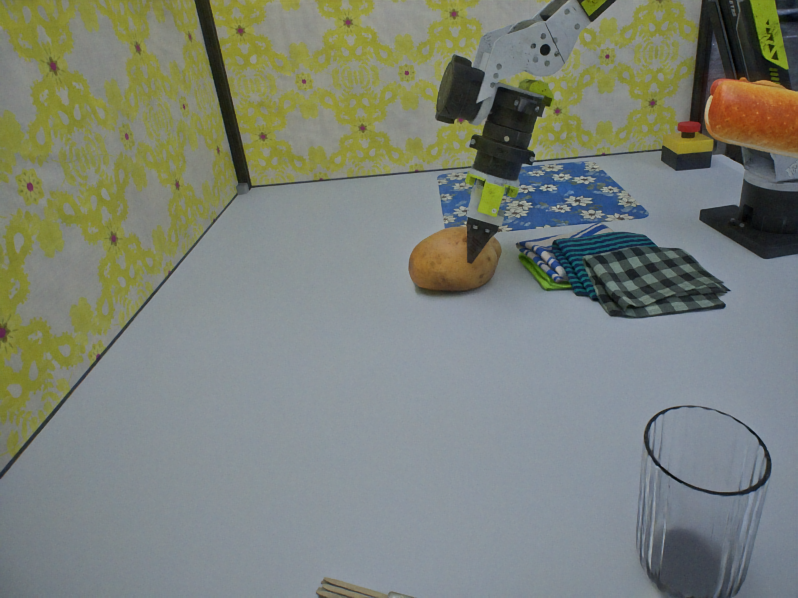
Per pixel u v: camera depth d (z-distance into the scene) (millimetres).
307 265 781
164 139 804
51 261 543
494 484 417
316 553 375
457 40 1042
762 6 613
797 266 680
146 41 778
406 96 1076
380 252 803
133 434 494
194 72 936
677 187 957
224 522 403
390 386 529
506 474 424
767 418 457
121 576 370
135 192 711
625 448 439
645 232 801
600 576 347
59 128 574
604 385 508
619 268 663
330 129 1091
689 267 676
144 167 740
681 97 1116
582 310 625
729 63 685
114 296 643
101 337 611
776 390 486
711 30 1049
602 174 1044
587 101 1105
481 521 389
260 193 1088
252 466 450
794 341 547
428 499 409
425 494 413
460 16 1025
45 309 529
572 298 650
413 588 349
